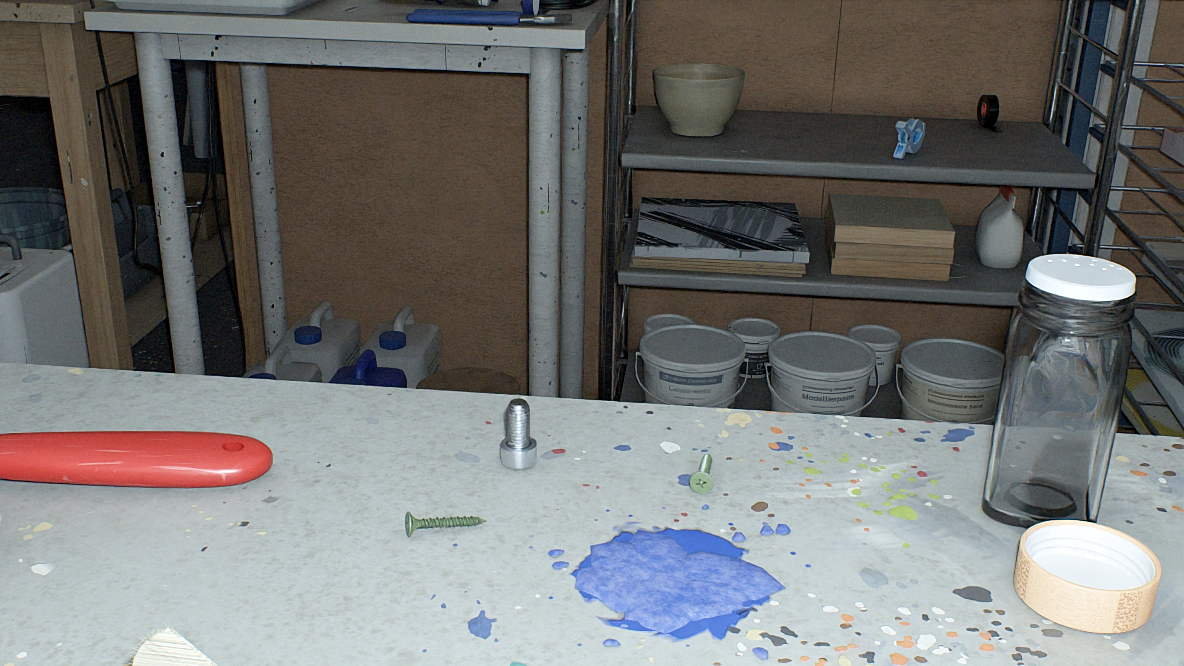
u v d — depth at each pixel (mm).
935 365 2231
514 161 2472
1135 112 2309
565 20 1832
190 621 426
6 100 5306
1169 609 445
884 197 2258
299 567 458
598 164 2457
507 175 2485
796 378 2203
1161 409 2166
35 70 2022
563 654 413
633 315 2573
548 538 480
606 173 2053
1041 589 435
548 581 453
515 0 2080
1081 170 1996
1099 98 2307
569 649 416
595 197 2484
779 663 411
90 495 503
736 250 2107
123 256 2509
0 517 440
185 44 1923
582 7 2012
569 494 512
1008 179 1989
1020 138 2196
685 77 2226
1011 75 2310
